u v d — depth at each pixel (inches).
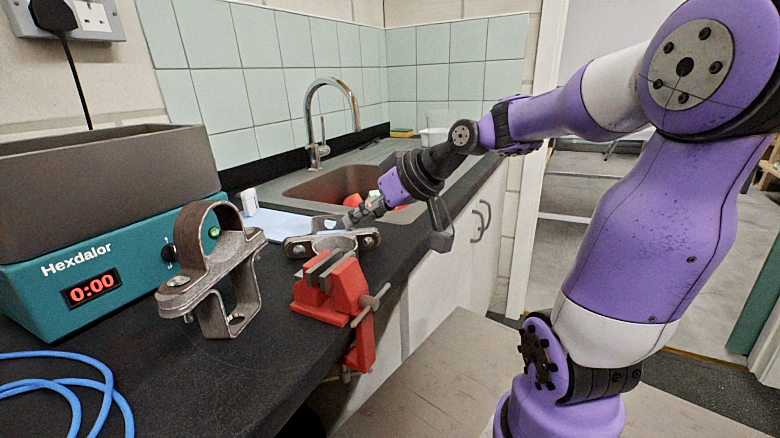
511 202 60.04
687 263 7.05
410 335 26.25
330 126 49.23
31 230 13.70
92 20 22.88
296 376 13.17
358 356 16.86
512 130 12.64
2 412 12.22
